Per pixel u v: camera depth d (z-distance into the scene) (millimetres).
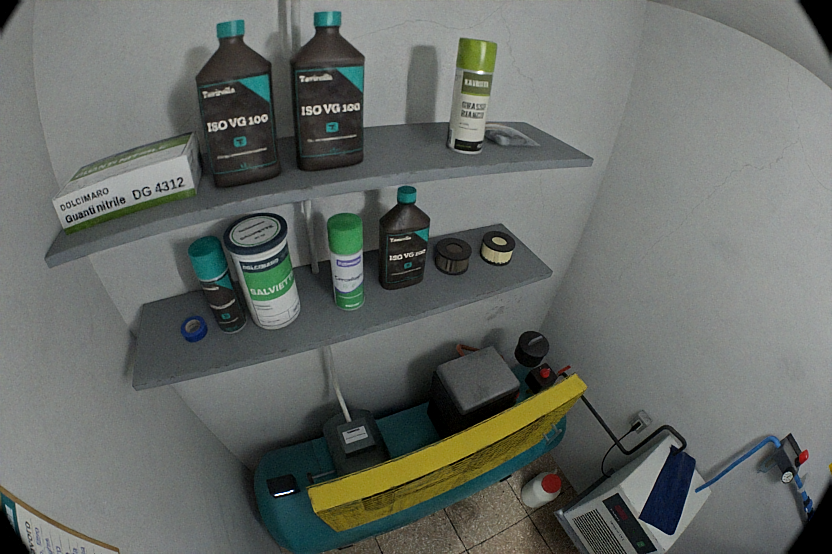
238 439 1222
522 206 1051
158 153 381
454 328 1327
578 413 1511
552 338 1627
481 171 542
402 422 1236
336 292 680
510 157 575
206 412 1032
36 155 326
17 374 228
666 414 1009
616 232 1150
